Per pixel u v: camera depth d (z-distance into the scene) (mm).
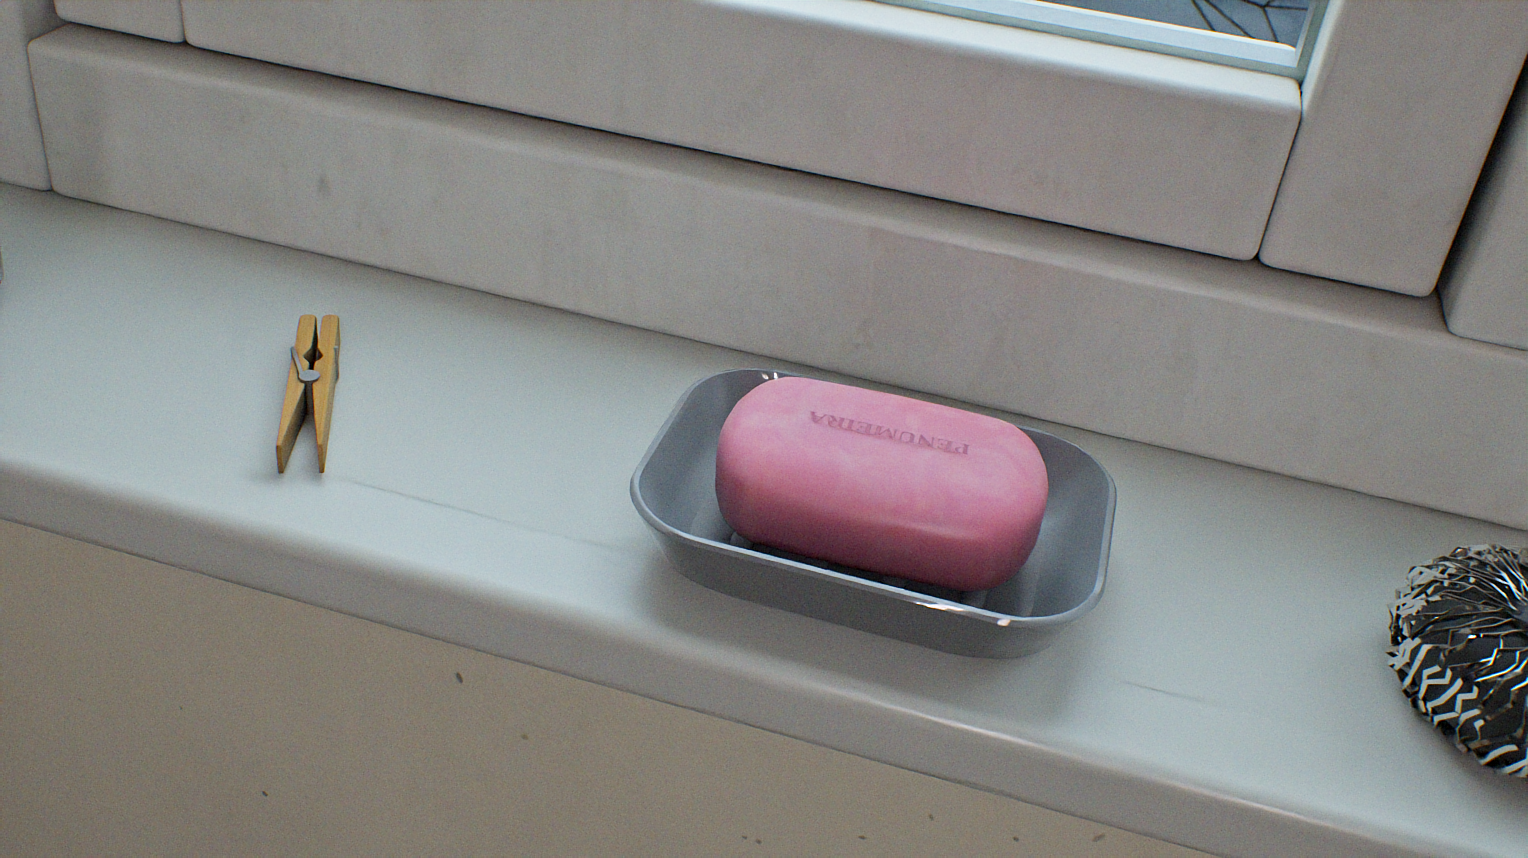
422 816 485
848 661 375
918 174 457
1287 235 434
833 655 376
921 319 466
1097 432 472
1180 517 439
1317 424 447
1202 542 430
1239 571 420
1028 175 447
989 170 450
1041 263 446
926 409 402
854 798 425
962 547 371
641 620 381
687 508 410
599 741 443
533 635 387
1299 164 423
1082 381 462
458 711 454
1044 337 458
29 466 412
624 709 433
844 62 445
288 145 499
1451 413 434
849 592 366
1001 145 444
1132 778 356
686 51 457
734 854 452
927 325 467
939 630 367
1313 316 431
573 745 447
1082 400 465
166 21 504
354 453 429
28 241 512
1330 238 431
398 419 444
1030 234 454
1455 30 393
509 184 483
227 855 528
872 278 464
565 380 470
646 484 394
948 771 371
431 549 397
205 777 507
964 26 446
